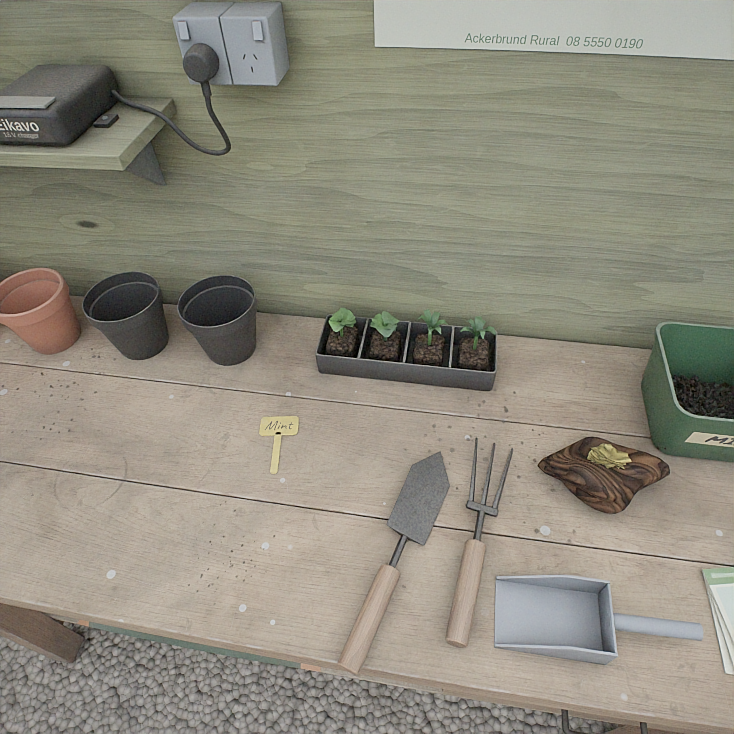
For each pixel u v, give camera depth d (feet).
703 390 2.826
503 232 2.656
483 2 1.918
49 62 2.365
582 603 2.147
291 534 2.401
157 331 3.042
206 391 2.964
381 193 2.606
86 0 2.137
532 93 2.136
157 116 2.299
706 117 2.085
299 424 2.796
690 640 2.048
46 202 3.001
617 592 2.180
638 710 1.904
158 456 2.698
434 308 3.127
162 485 2.595
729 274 2.611
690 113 2.085
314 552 2.343
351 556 2.325
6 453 2.740
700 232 2.468
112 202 2.924
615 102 2.105
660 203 2.395
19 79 2.215
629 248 2.601
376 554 2.327
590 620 2.103
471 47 2.040
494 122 2.251
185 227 2.975
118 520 2.473
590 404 2.808
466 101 2.205
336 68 2.191
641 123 2.148
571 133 2.230
